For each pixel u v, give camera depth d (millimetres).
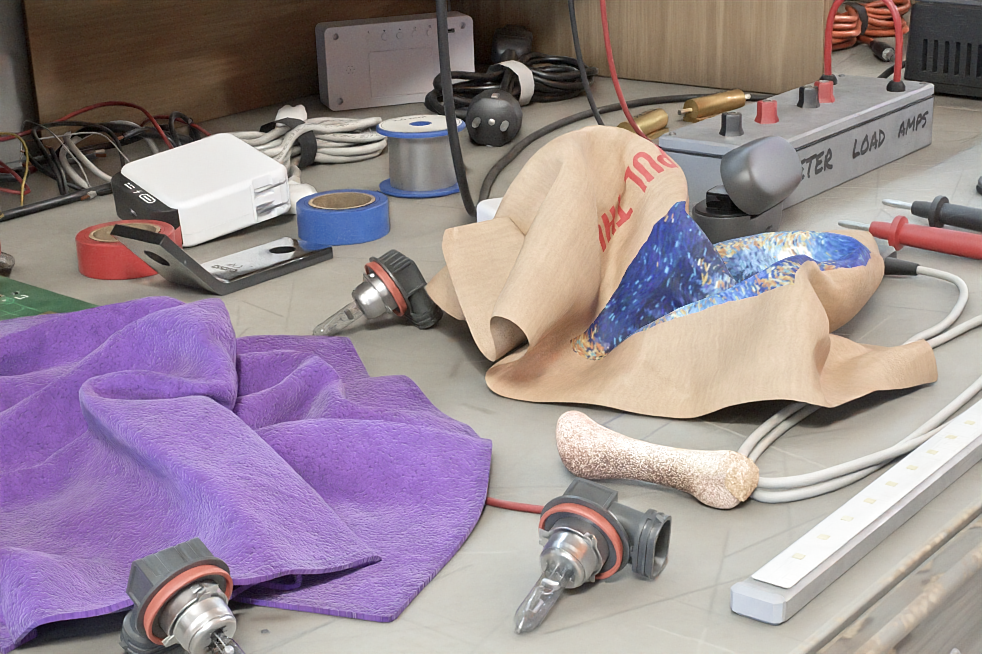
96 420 606
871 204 977
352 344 749
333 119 1164
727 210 891
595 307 753
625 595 539
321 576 554
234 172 959
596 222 726
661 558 550
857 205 976
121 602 514
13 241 970
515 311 677
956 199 980
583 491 546
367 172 1098
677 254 740
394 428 619
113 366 661
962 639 558
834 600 531
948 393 694
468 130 1152
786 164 901
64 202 1043
